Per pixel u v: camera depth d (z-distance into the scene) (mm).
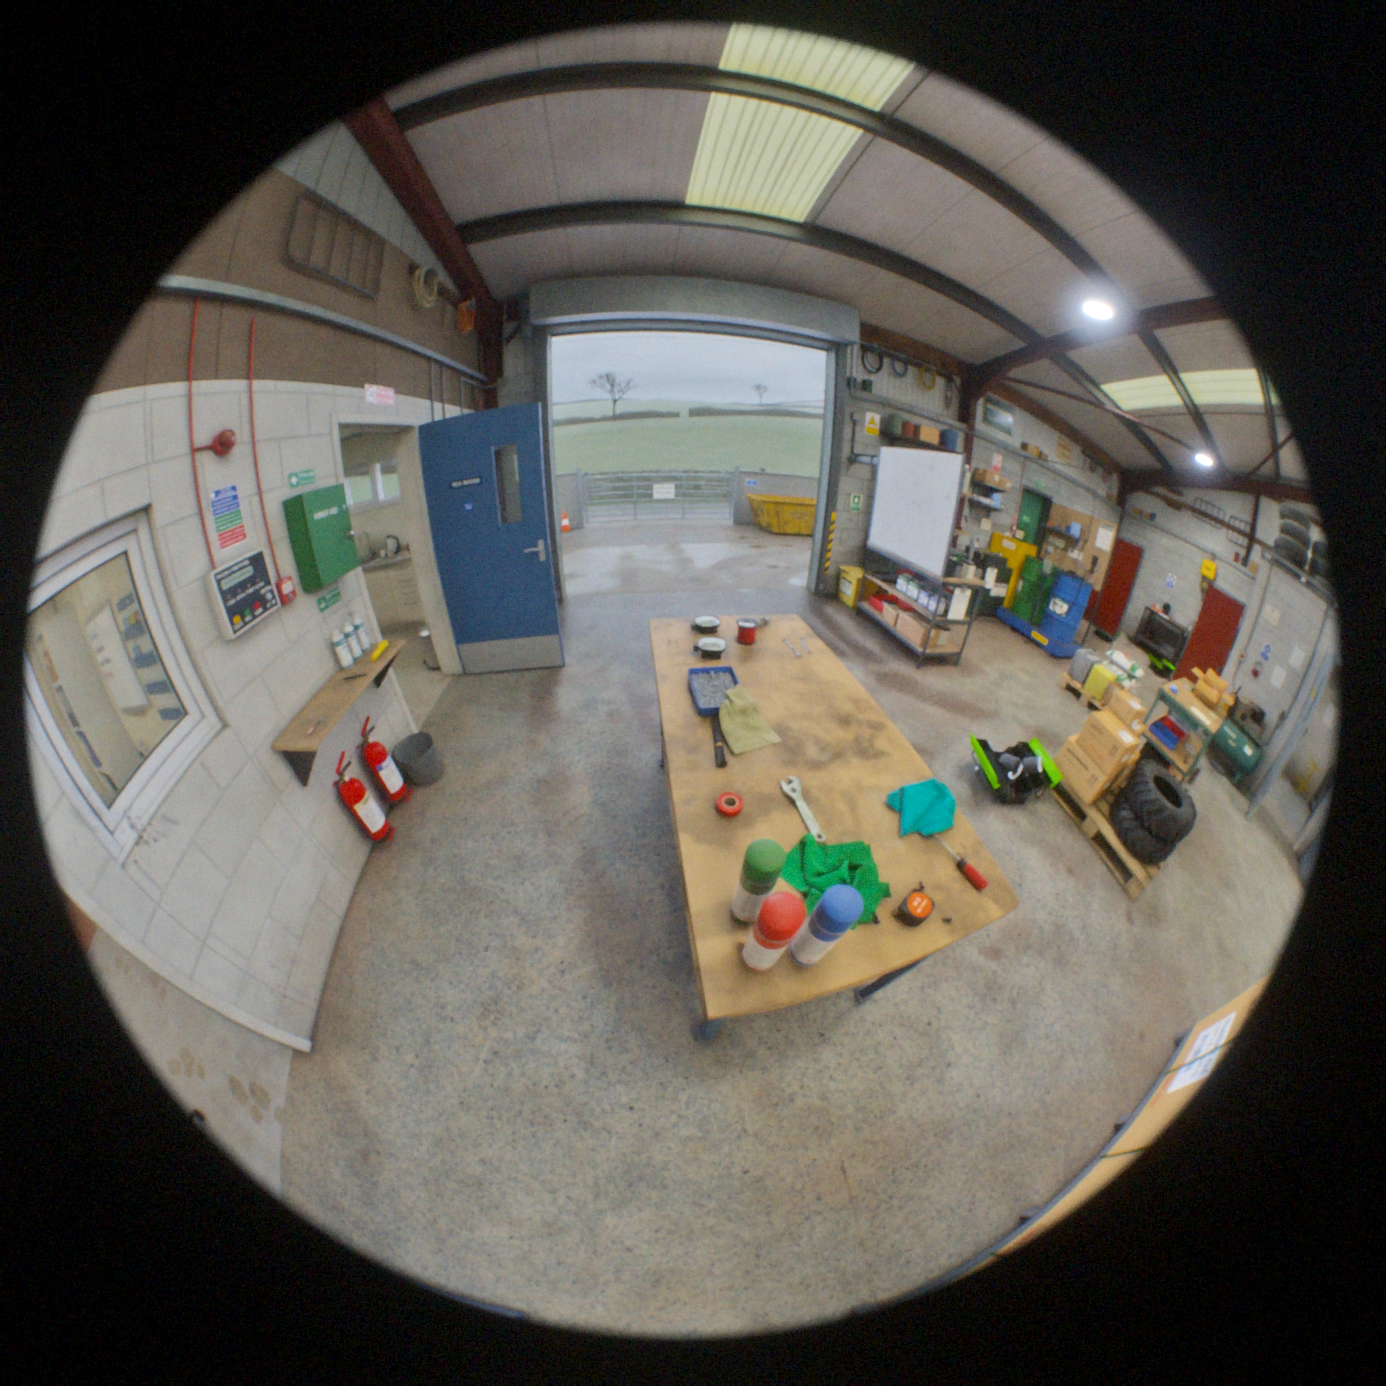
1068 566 3563
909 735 2427
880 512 3484
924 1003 989
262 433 718
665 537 7646
